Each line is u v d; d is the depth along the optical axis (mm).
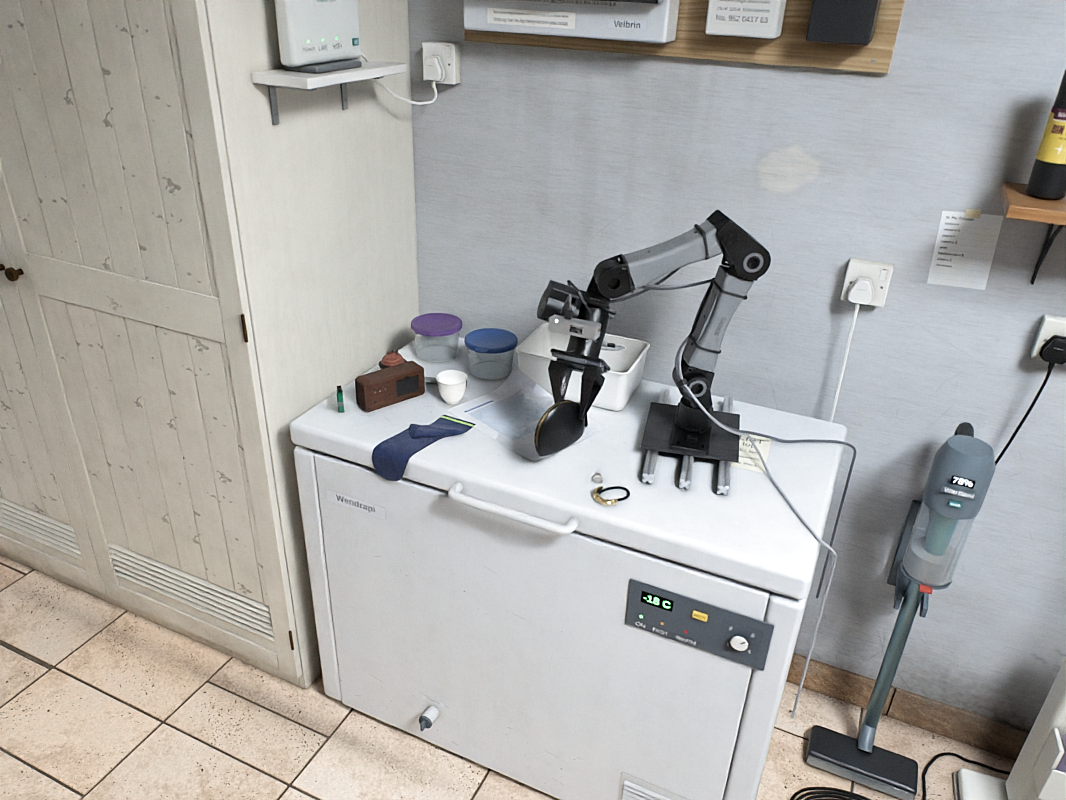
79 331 1860
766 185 1690
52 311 1872
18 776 1886
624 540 1435
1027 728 1971
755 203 1716
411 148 2002
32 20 1513
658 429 1647
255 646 2107
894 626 1838
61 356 1933
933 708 2044
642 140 1762
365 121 1811
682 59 1657
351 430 1664
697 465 1588
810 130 1610
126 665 2187
